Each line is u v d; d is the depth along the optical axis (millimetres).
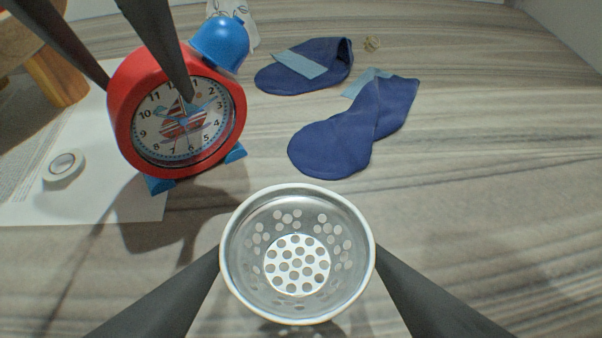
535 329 203
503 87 414
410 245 255
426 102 384
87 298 219
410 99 372
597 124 368
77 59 213
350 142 319
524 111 379
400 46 481
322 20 540
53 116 368
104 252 247
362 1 608
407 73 428
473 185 297
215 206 280
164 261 244
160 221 269
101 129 349
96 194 286
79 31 546
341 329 212
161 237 258
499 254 247
